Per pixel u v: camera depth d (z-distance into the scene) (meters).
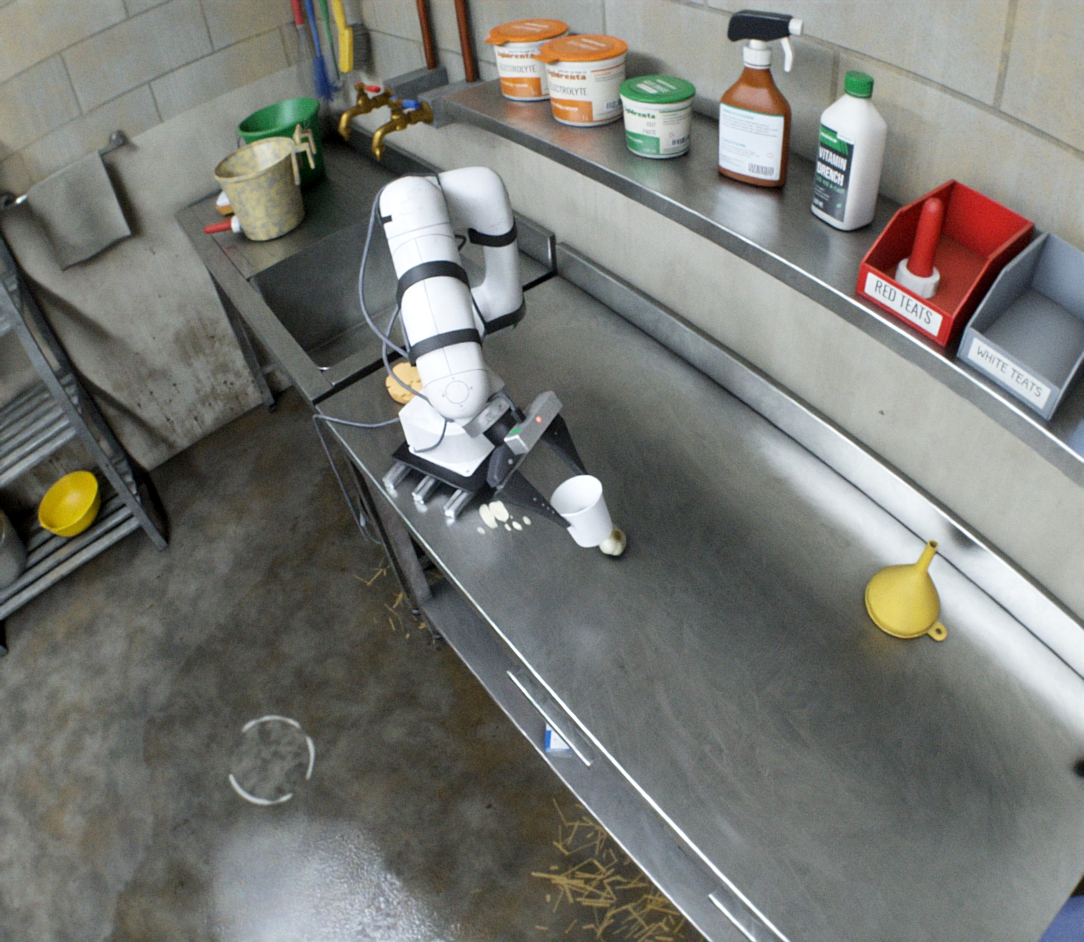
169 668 2.069
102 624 2.187
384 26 1.662
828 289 0.731
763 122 0.803
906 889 0.754
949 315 0.630
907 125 0.762
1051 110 0.587
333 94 2.173
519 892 1.598
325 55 1.928
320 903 1.594
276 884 1.627
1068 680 0.894
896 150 0.798
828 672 0.973
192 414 2.633
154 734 1.921
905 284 0.703
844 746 0.899
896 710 0.920
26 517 2.323
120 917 1.540
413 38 1.587
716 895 0.878
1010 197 0.696
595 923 1.530
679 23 0.959
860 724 0.916
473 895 1.599
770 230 0.804
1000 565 0.964
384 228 0.941
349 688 1.999
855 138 0.705
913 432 1.030
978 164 0.709
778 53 0.855
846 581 1.065
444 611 1.911
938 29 0.645
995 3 0.564
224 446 2.677
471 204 0.936
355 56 1.757
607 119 1.017
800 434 1.233
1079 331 0.655
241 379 2.693
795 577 1.080
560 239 1.578
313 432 2.675
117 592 2.270
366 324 2.074
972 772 0.839
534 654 1.043
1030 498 0.884
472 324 0.849
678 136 0.913
